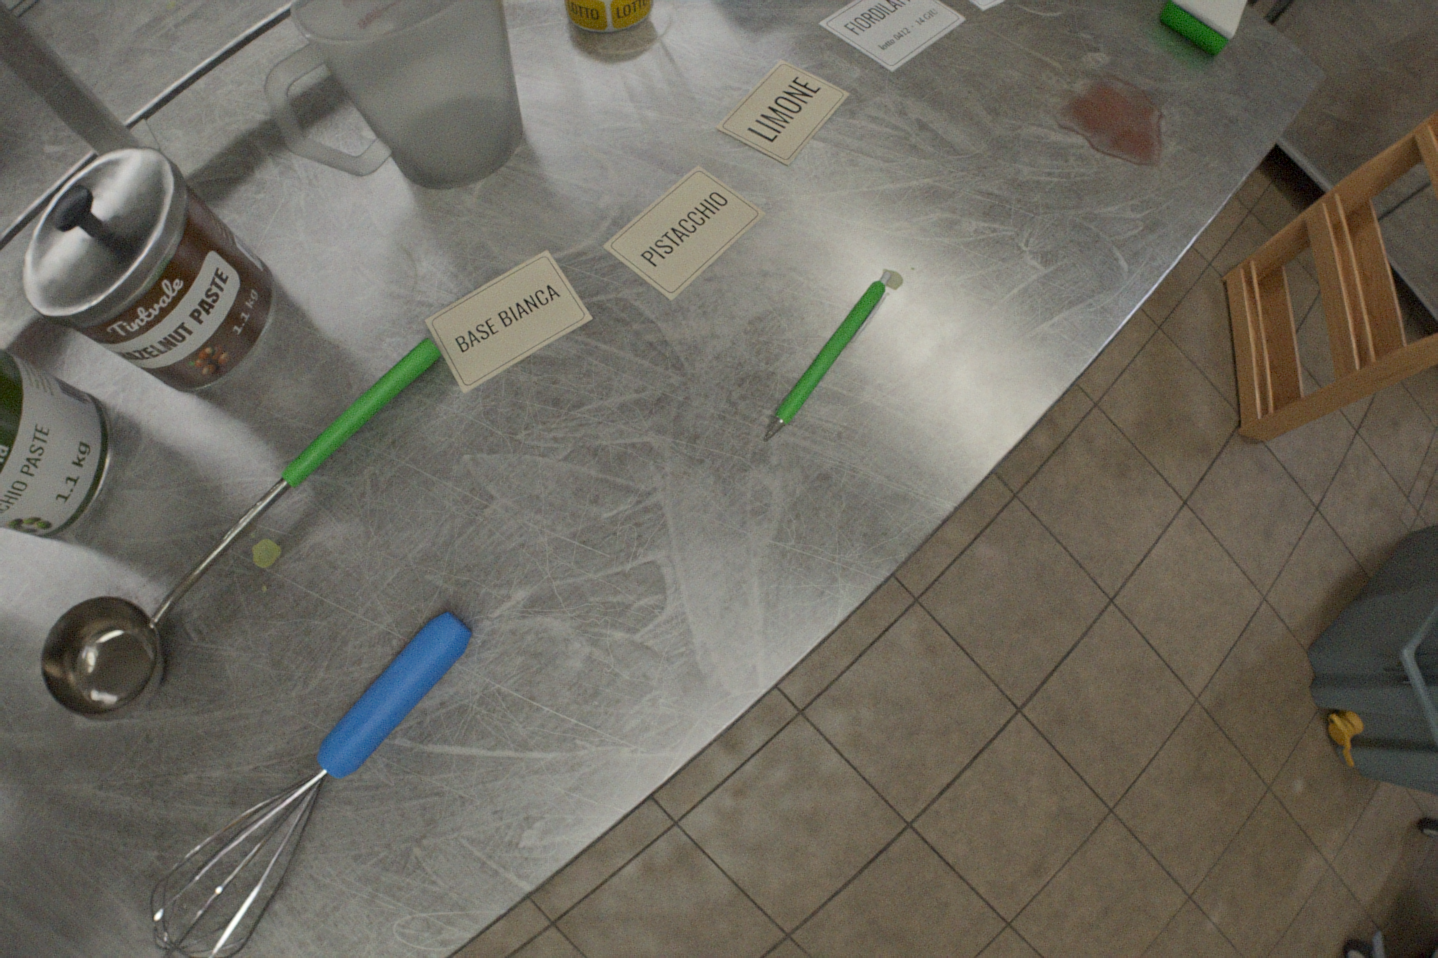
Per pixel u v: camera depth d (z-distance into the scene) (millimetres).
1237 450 1379
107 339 319
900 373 419
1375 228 1061
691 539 388
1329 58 1245
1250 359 1369
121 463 387
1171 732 1210
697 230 440
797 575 384
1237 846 1140
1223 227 1552
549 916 1096
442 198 445
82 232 300
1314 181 1633
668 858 1135
